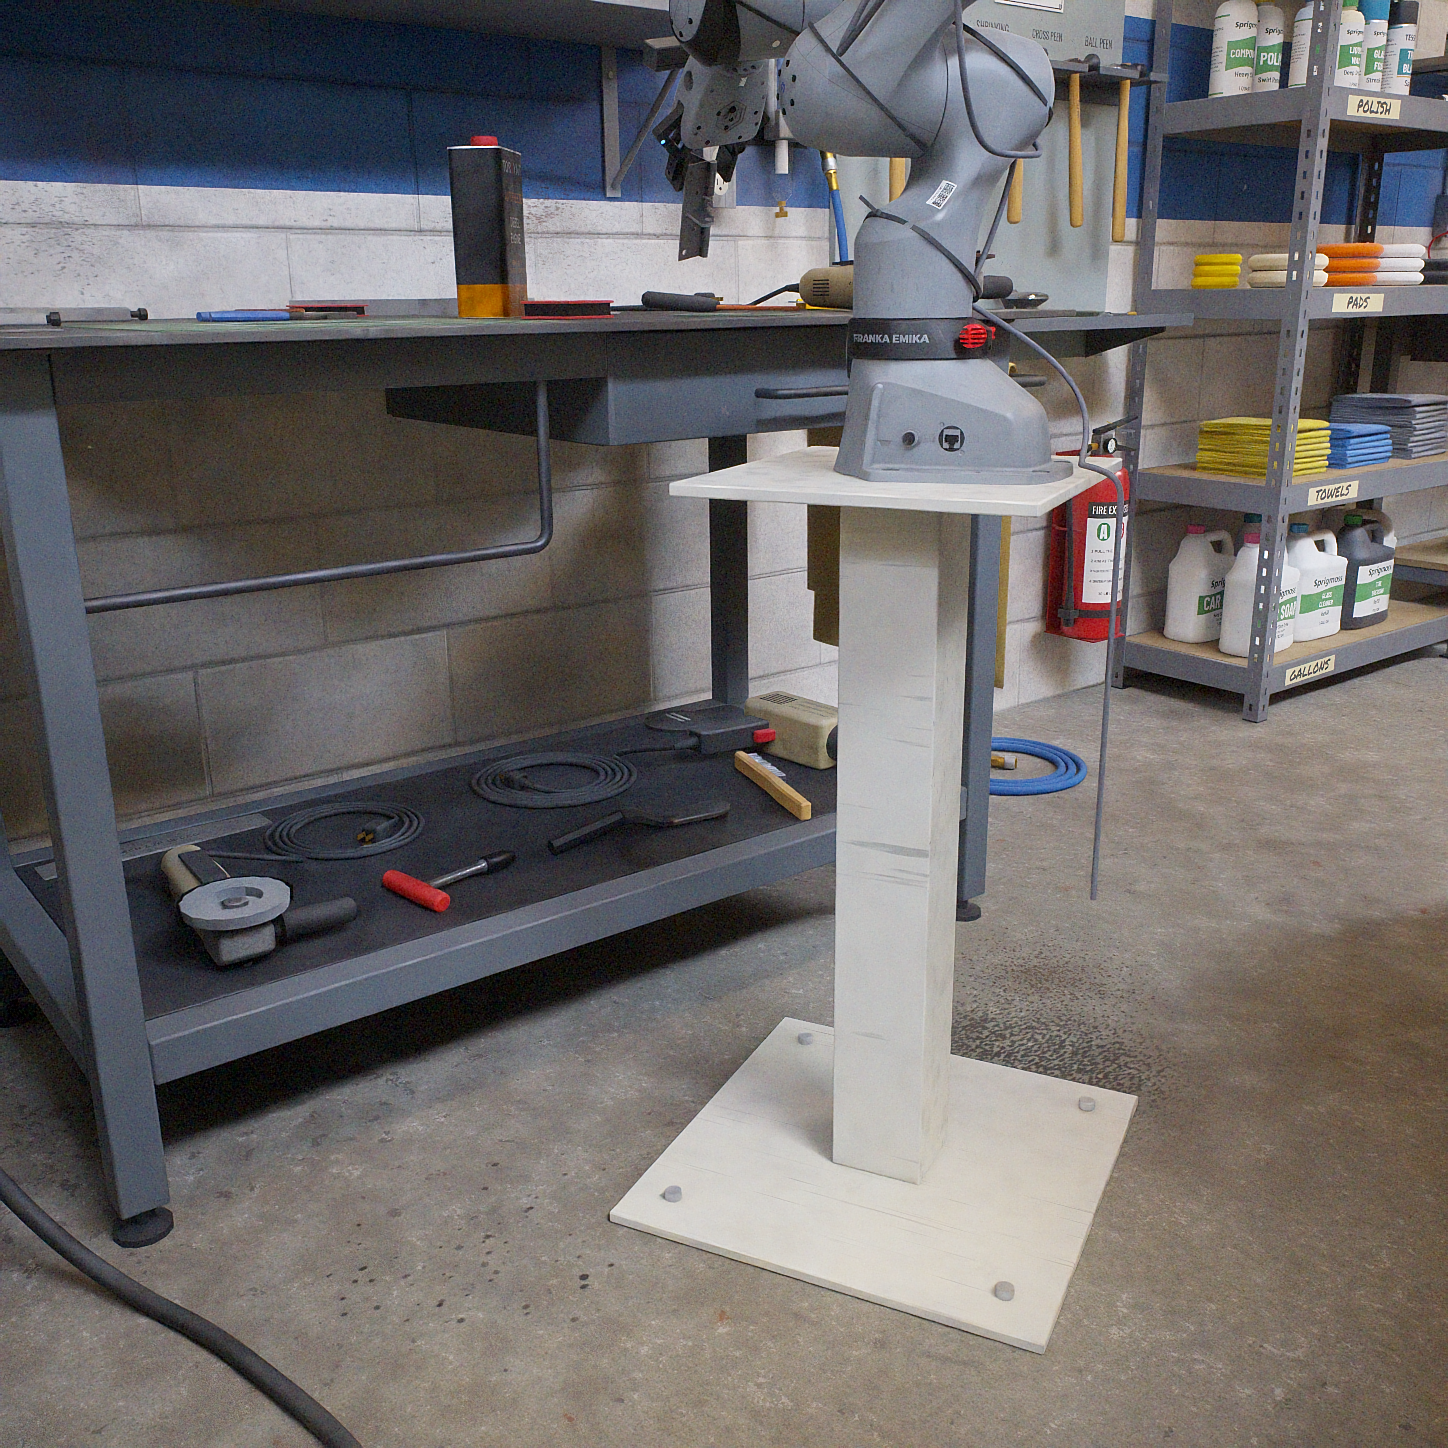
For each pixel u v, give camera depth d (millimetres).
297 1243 1454
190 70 1897
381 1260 1427
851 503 1214
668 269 2426
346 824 1983
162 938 1639
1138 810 2624
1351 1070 1752
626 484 2471
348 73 2025
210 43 1905
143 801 2075
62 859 1328
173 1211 1507
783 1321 1337
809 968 2028
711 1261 1420
